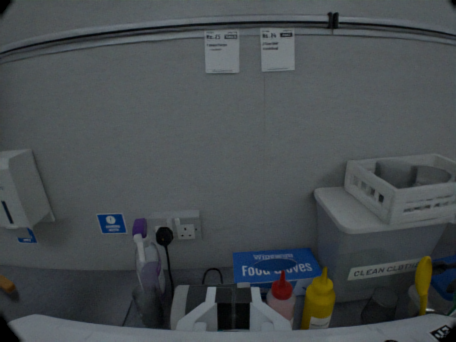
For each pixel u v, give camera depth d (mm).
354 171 588
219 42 537
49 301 619
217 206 697
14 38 509
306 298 482
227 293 131
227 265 778
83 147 620
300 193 691
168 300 640
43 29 509
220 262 772
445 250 736
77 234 719
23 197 570
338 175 674
